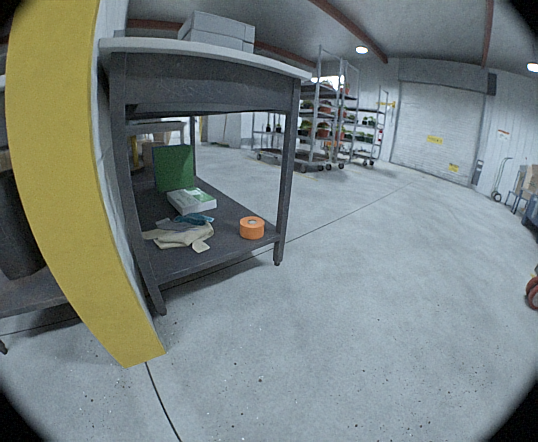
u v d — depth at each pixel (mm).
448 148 4096
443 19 1836
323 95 3190
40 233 220
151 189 1382
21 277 378
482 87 2657
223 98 529
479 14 1131
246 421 353
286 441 301
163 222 931
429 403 318
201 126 6662
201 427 319
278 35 4607
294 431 327
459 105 3493
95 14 160
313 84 2355
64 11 115
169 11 2925
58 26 123
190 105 670
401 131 5121
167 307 697
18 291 328
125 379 391
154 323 616
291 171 808
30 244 417
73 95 197
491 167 3221
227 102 541
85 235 285
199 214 1013
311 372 502
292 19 3584
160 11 2839
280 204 868
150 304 693
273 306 764
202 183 1564
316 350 578
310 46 5191
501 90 2358
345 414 360
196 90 471
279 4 2953
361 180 2905
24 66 115
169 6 2718
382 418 324
